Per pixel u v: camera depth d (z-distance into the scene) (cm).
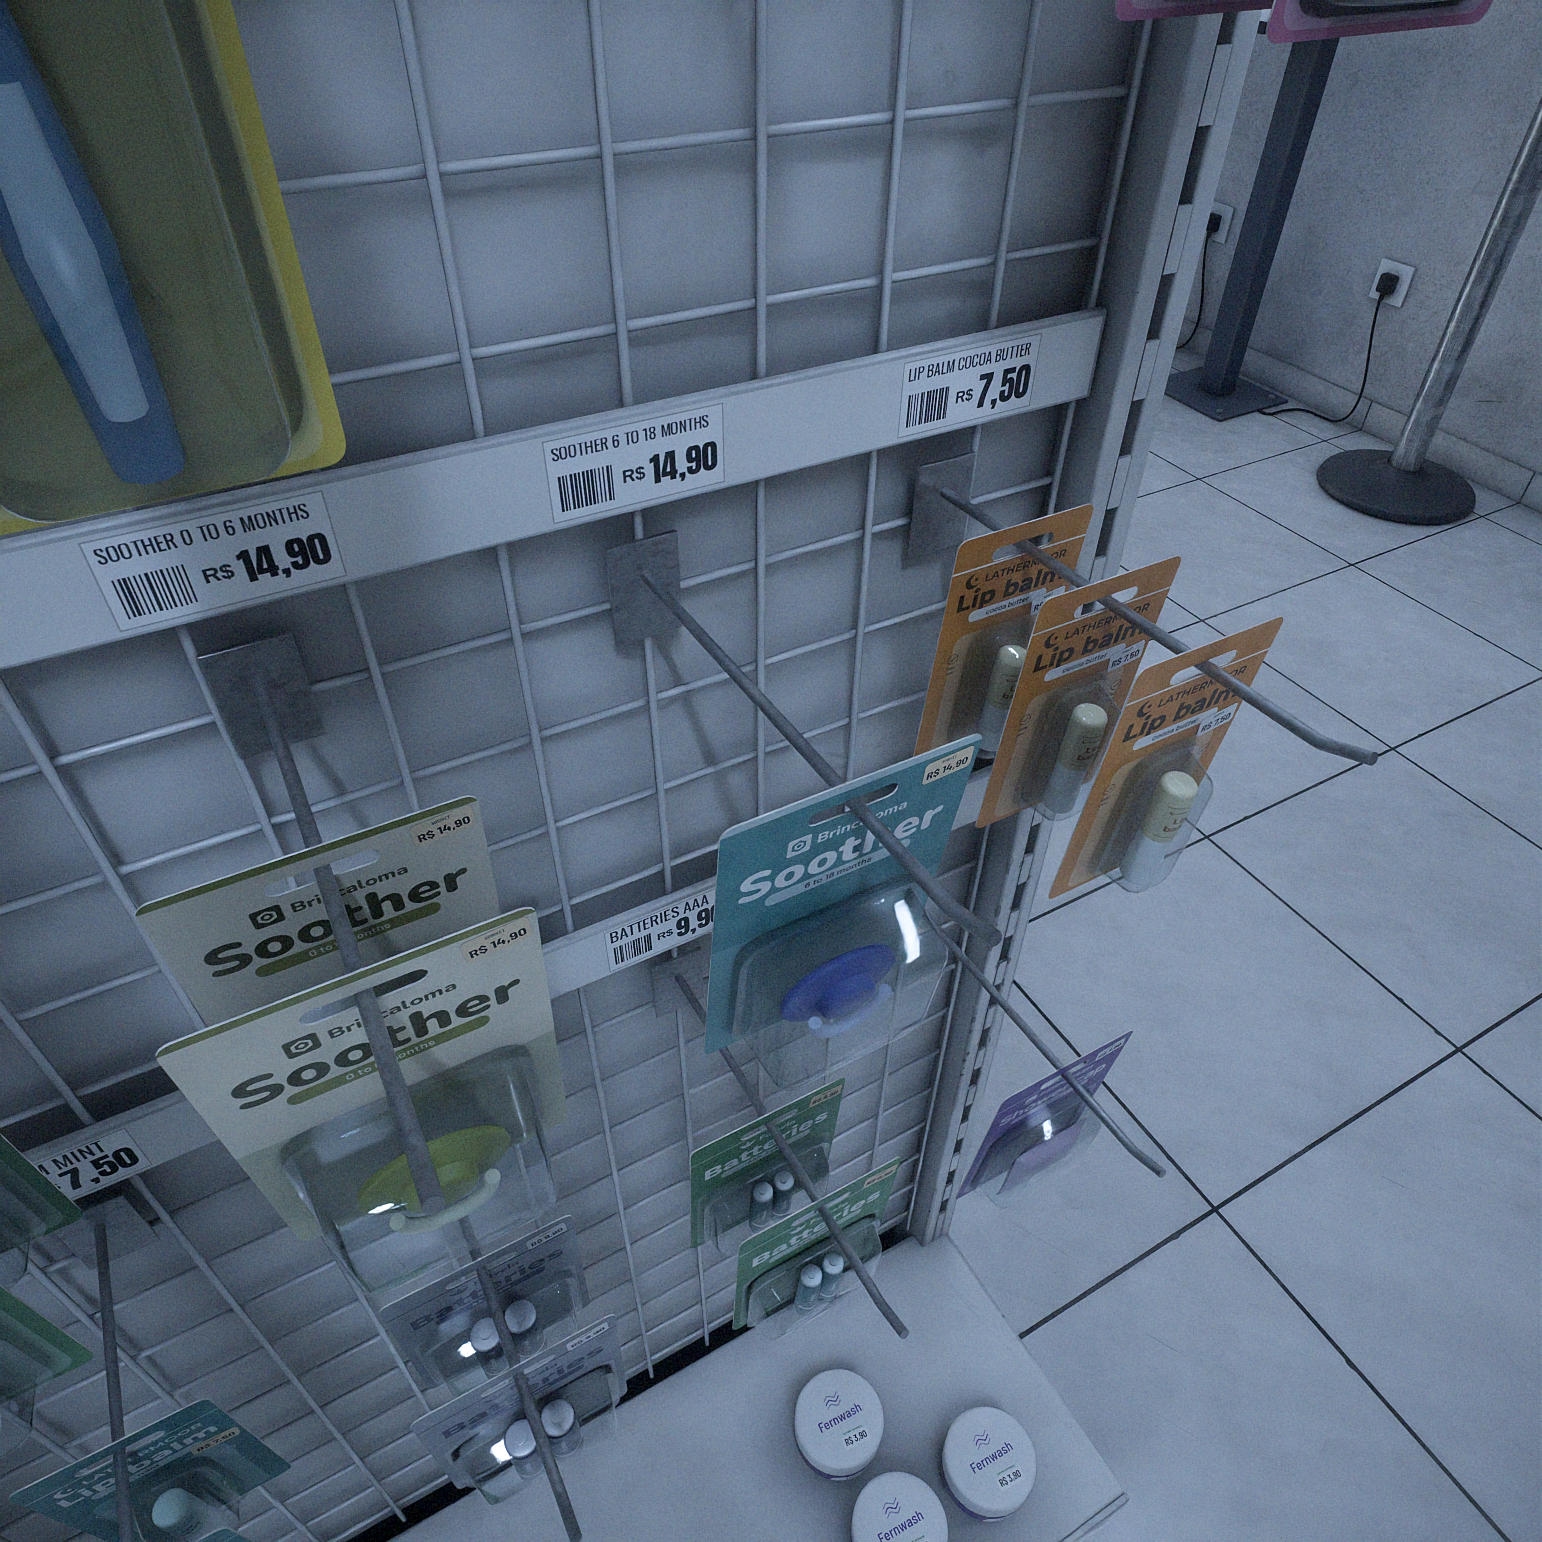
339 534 32.6
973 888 66.1
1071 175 40.1
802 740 32.0
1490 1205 115.5
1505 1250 112.0
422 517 33.6
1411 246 235.6
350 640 36.8
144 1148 43.7
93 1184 43.5
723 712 47.8
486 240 31.4
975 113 36.7
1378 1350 104.6
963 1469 79.1
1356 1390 101.9
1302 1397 101.4
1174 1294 108.2
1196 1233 112.9
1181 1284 109.0
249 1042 24.3
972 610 42.5
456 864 30.7
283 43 26.5
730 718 48.3
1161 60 37.4
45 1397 51.8
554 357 34.5
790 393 37.6
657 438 36.1
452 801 28.8
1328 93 240.7
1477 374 232.2
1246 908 146.2
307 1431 67.2
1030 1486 78.4
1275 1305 107.6
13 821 34.7
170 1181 48.1
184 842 38.3
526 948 27.2
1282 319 268.2
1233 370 266.8
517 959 27.3
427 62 28.2
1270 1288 108.8
